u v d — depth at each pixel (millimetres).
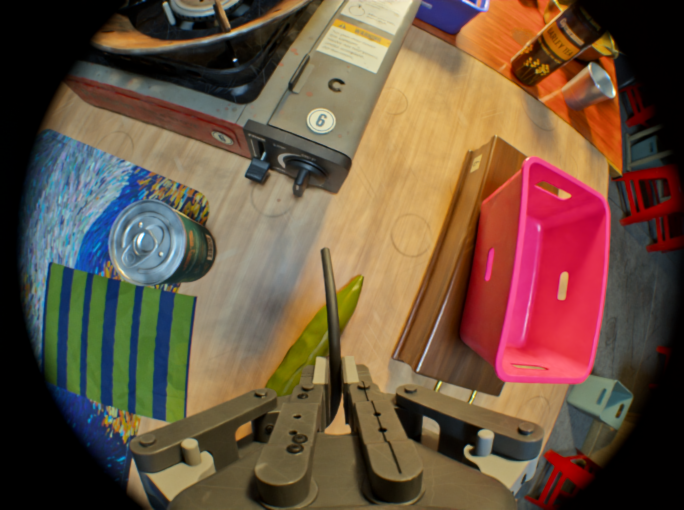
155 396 266
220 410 90
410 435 102
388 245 338
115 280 269
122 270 189
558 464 1109
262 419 98
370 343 323
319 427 89
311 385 112
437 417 91
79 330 252
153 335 273
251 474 60
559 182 228
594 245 237
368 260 331
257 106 234
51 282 248
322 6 257
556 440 1240
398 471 53
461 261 284
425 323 295
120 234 191
